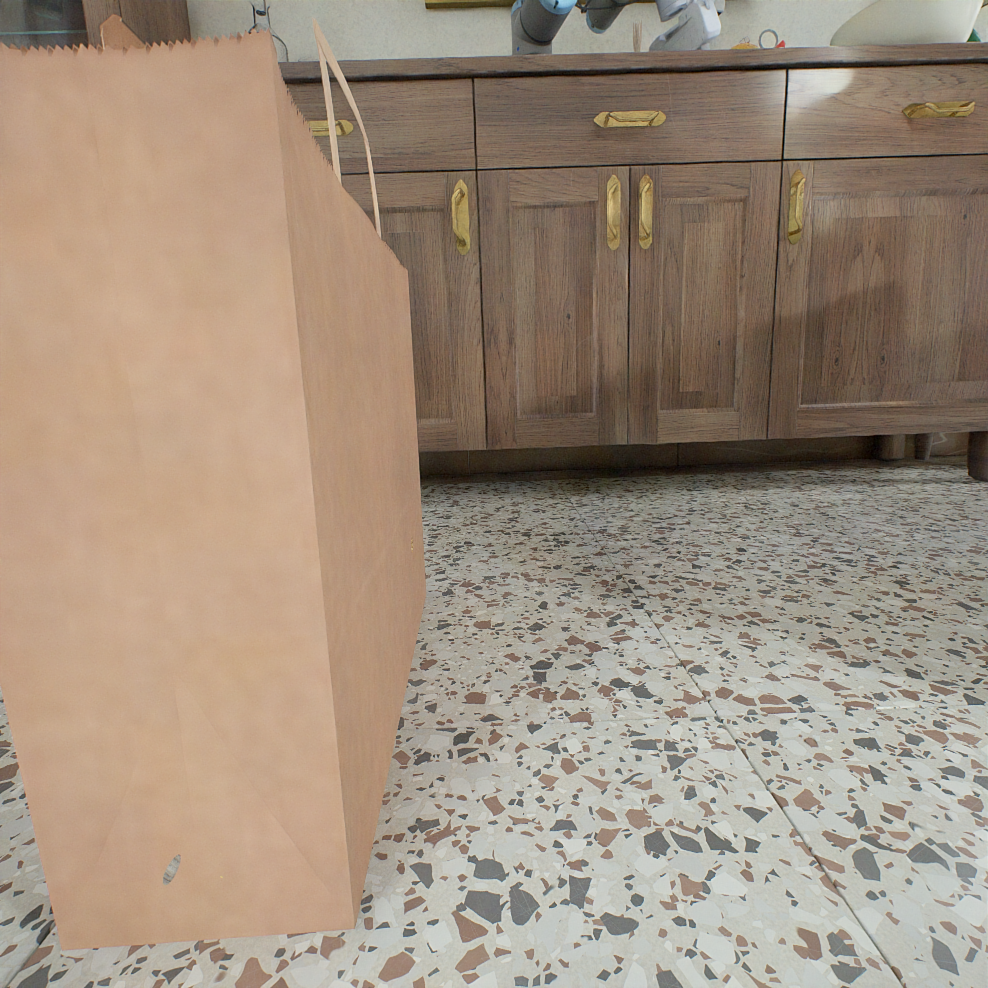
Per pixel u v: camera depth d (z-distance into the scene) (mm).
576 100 1050
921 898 280
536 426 1164
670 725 425
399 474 531
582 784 366
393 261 549
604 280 1112
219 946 268
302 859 267
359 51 1421
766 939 262
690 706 448
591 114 1055
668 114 1058
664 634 574
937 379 1162
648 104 1054
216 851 264
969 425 1181
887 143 1075
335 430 293
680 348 1141
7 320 220
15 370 223
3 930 280
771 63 1033
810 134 1069
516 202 1082
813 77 1051
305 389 227
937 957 251
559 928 271
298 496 234
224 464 234
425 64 1022
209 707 253
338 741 257
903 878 291
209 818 261
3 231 215
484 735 421
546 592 699
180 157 212
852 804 341
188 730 254
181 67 207
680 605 645
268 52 201
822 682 476
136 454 232
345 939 269
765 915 274
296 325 219
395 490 498
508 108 1051
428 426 1159
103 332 223
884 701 445
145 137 212
